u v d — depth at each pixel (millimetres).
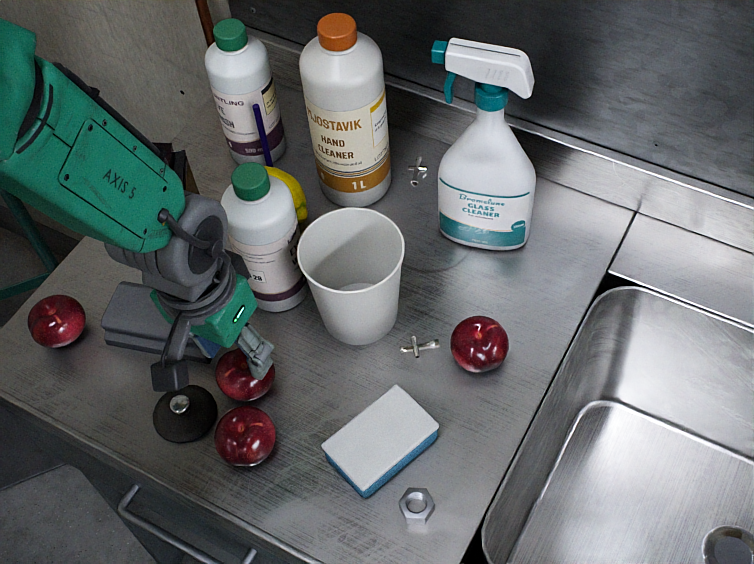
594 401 1189
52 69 506
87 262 1058
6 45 473
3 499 1857
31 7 1412
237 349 935
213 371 968
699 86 906
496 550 979
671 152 990
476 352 918
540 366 954
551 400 958
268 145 1082
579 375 1084
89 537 1803
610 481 1130
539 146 1061
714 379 1059
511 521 1003
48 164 526
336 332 965
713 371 1049
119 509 1010
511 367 955
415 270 1032
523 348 967
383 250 965
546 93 1014
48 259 1689
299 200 1033
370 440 878
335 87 926
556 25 935
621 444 1158
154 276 743
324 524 867
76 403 953
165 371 753
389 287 902
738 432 1111
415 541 853
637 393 1155
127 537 1799
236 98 1032
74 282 1043
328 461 903
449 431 916
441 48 846
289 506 878
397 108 1134
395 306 959
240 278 787
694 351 1039
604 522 1101
